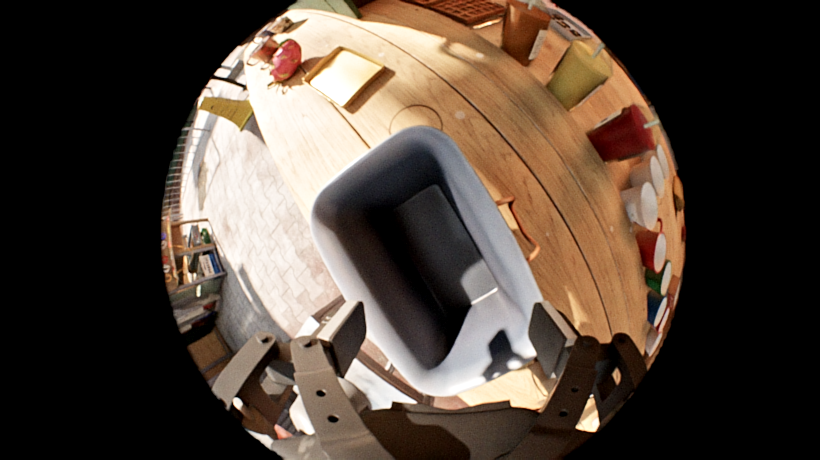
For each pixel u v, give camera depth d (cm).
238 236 150.9
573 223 26.7
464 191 16.3
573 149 25.5
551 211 27.1
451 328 26.5
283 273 144.1
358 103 29.4
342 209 19.2
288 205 137.9
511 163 27.3
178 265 94.1
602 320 26.8
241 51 147.1
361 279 18.2
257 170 141.1
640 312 24.7
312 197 31.7
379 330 17.3
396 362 17.0
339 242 18.1
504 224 14.7
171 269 64.4
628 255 25.1
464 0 24.5
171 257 66.3
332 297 138.9
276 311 150.2
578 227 26.6
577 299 27.4
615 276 25.9
